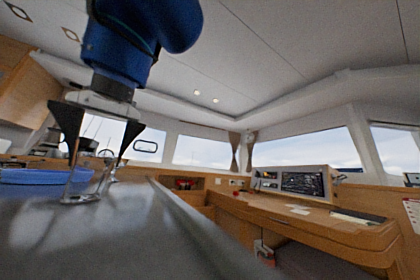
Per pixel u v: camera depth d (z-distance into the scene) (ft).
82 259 0.256
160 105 4.935
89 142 3.565
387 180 2.962
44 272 0.219
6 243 0.284
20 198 0.613
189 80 3.991
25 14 2.529
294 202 3.604
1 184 0.889
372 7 2.109
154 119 5.659
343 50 2.809
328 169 3.306
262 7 2.206
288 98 4.099
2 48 2.901
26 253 0.259
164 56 3.243
